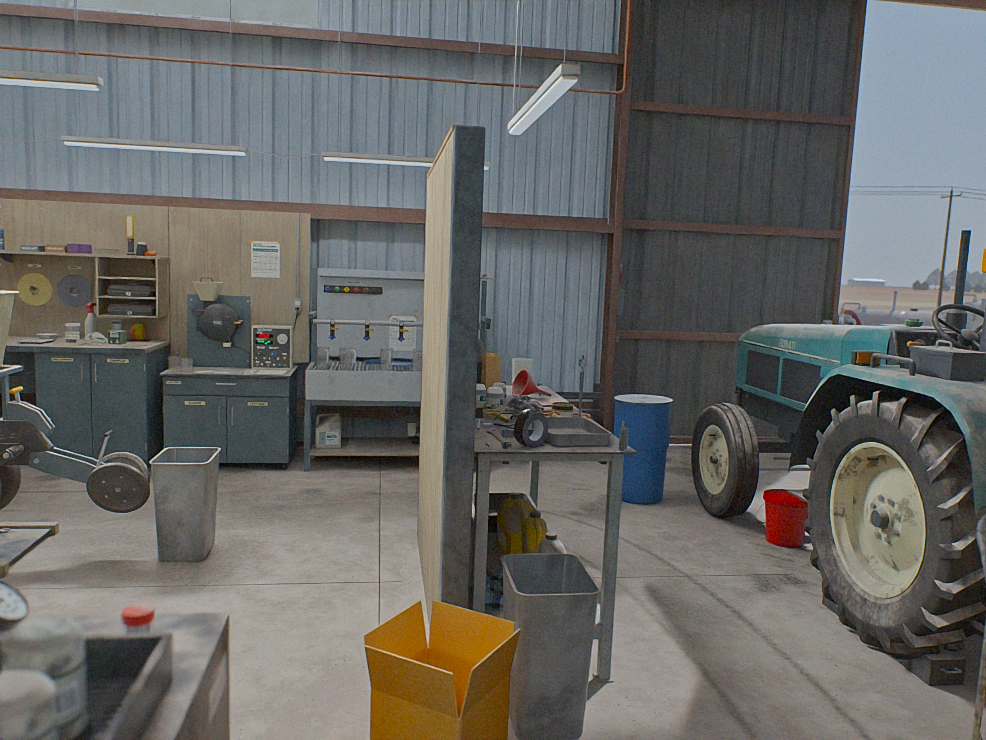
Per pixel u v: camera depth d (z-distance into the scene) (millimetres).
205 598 3600
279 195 6360
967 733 2751
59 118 6034
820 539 3724
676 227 6954
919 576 3057
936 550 2946
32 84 3757
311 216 6203
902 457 3184
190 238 6074
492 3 6383
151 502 4976
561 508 5192
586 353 6881
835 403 3858
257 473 5753
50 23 5939
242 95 6201
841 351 4350
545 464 6364
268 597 3638
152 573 3861
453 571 2779
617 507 2922
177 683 1140
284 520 4731
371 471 5935
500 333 6751
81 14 5782
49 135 6039
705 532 4817
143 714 1010
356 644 3221
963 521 2875
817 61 7019
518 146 6562
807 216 7174
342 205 6416
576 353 6873
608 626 2980
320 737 2579
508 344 6775
